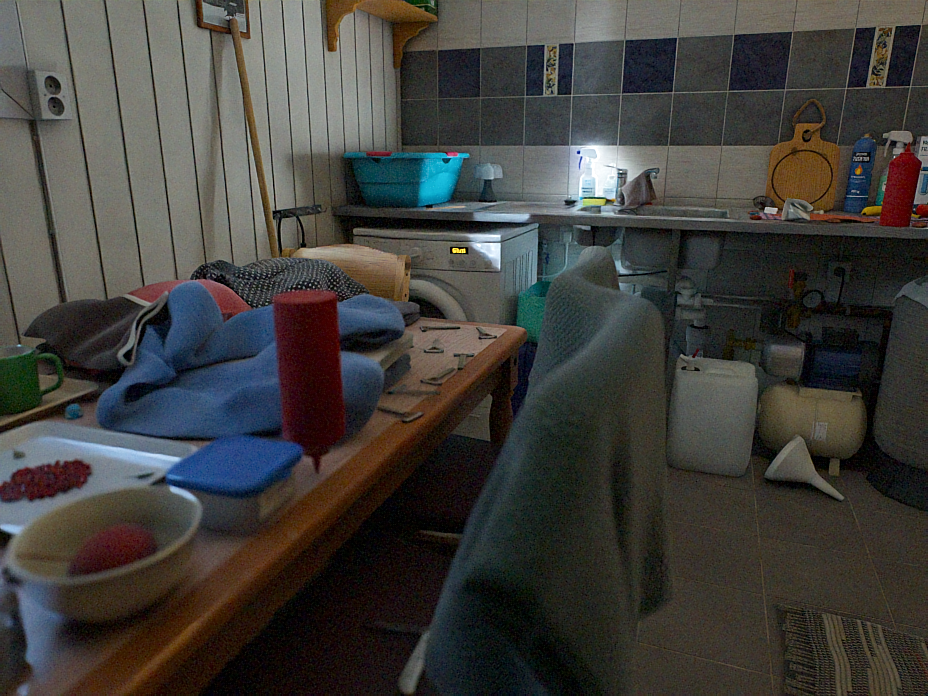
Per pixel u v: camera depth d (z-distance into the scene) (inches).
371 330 45.00
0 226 54.06
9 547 22.74
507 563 17.59
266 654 35.30
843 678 57.79
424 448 46.19
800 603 67.79
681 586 70.37
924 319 81.40
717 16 96.62
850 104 93.74
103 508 26.42
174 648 22.41
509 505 18.89
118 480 33.37
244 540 28.40
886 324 95.98
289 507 31.05
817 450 94.70
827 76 93.83
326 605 39.14
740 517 83.77
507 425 64.39
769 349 95.05
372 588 40.68
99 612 21.96
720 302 106.98
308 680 33.58
